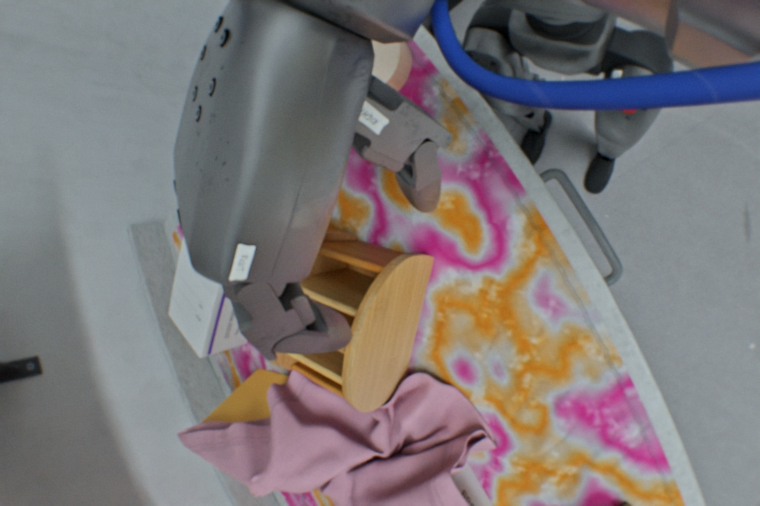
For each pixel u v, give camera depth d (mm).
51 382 366
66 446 339
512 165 286
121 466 379
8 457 275
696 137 805
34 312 390
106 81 692
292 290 127
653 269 902
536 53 406
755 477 689
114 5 619
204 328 409
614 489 242
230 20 76
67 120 567
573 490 262
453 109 309
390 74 311
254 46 70
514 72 511
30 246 423
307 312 135
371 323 252
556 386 273
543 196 274
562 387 270
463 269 314
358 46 79
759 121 692
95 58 691
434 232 327
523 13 383
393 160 136
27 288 395
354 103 86
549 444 275
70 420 361
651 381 231
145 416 446
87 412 384
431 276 331
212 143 78
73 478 323
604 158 945
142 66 814
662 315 889
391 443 337
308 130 79
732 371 765
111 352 457
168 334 522
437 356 332
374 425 346
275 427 320
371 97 116
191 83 104
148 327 527
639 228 920
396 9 70
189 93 104
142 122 731
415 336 343
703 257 818
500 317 298
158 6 688
